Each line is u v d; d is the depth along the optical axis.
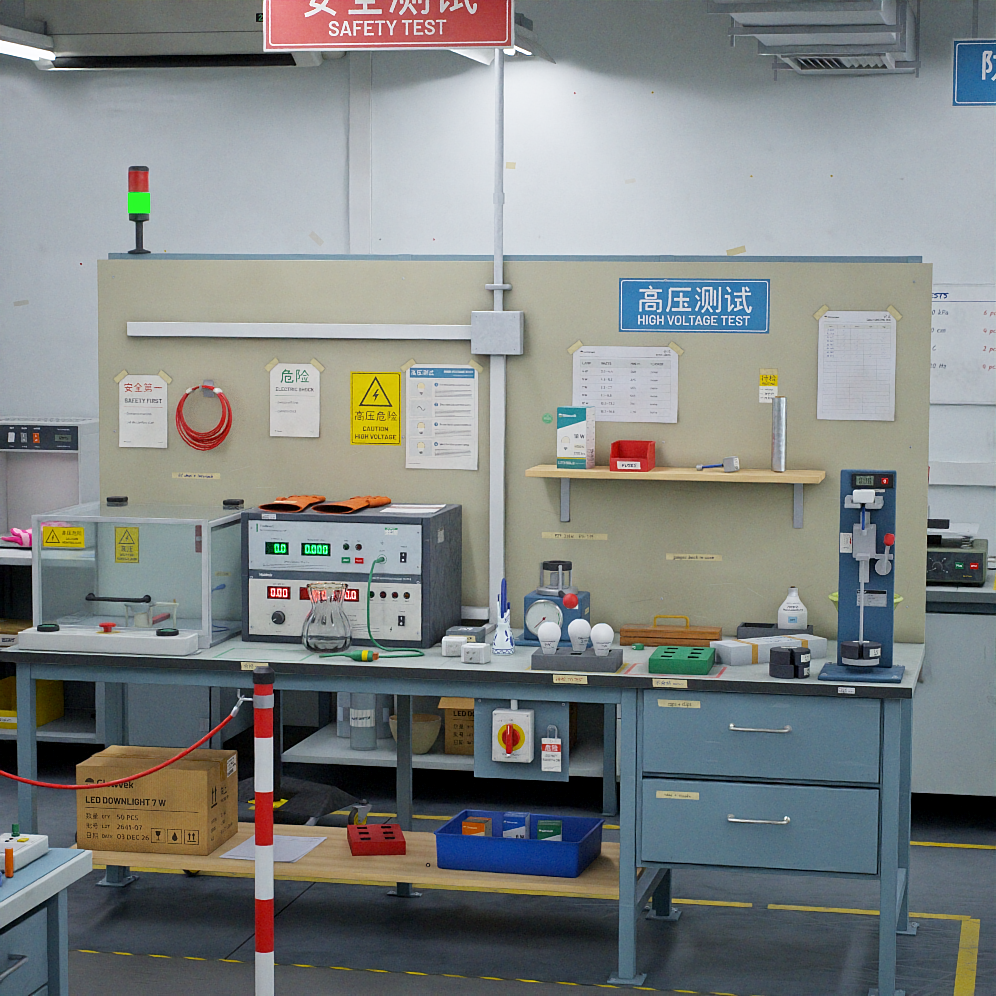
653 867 6.285
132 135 9.136
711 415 6.839
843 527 6.264
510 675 6.277
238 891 7.220
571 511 6.947
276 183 9.036
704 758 6.213
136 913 6.966
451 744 8.515
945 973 6.411
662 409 6.864
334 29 5.500
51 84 9.186
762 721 6.173
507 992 6.204
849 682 6.120
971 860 7.650
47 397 9.301
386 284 7.002
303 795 7.949
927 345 6.697
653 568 6.912
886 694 6.078
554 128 8.800
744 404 6.817
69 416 9.289
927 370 6.703
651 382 6.865
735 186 8.682
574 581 6.964
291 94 8.994
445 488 7.019
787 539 6.825
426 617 6.623
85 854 4.375
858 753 6.129
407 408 7.021
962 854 7.729
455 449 7.001
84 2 8.889
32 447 8.893
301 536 6.673
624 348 6.873
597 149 8.774
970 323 8.541
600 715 8.957
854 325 6.731
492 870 6.633
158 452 7.192
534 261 6.906
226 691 8.682
